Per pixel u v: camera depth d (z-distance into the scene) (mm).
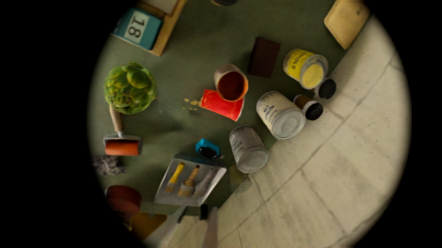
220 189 711
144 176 519
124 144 387
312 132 524
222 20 333
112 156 423
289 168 551
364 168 354
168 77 365
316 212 413
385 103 357
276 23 373
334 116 475
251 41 381
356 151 385
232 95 402
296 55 397
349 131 420
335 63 505
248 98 475
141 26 249
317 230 388
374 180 323
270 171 623
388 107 347
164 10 262
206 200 731
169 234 123
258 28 367
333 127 466
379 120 359
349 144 407
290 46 421
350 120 427
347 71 484
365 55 442
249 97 474
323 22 407
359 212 323
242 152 433
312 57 351
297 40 417
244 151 431
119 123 357
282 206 515
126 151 388
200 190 617
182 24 311
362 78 432
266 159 470
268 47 378
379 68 393
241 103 403
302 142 544
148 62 330
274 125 402
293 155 557
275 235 490
